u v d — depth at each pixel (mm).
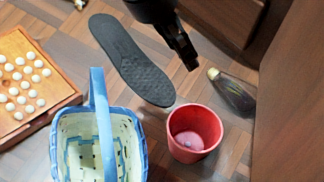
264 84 870
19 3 1065
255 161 828
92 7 1100
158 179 967
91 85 830
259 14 962
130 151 917
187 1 1071
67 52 1041
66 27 1065
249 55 1103
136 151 889
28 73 961
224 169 1005
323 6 625
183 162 983
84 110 880
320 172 526
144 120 1013
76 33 1064
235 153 1025
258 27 1020
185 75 1078
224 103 1069
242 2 966
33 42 995
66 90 966
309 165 564
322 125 547
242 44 1058
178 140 1001
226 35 1070
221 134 928
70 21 1073
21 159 928
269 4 955
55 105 951
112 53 1052
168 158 989
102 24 1077
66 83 972
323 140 535
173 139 902
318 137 552
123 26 1096
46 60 984
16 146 936
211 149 910
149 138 999
